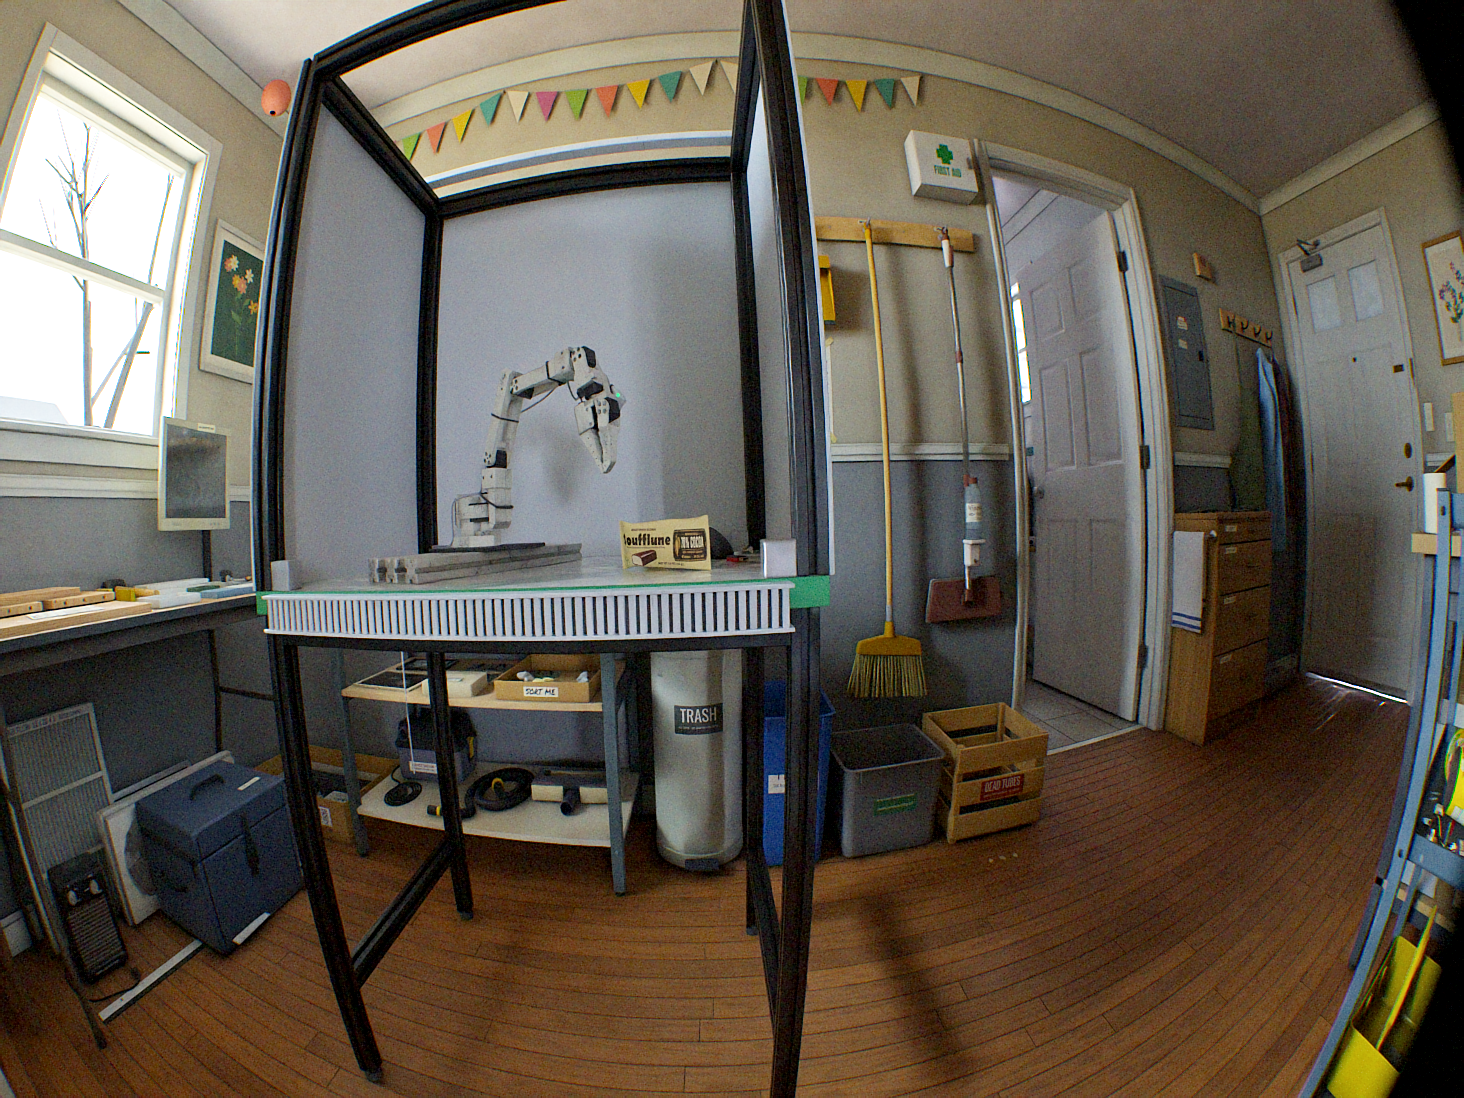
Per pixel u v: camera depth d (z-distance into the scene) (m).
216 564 1.518
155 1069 0.435
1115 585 1.975
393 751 1.915
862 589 1.769
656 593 0.586
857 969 1.009
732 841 1.521
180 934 0.824
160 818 0.828
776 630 0.580
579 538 1.226
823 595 0.607
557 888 1.398
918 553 1.751
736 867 1.480
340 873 1.322
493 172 1.131
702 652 1.467
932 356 1.728
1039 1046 0.643
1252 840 0.769
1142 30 1.037
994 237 1.675
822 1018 0.891
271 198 1.677
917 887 1.249
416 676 1.605
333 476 0.870
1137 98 1.390
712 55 1.745
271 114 1.415
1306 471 1.418
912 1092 0.663
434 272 1.193
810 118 1.734
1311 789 0.725
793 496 0.630
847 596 1.773
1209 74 0.985
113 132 0.816
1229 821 0.909
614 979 1.055
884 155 1.716
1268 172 1.195
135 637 0.772
